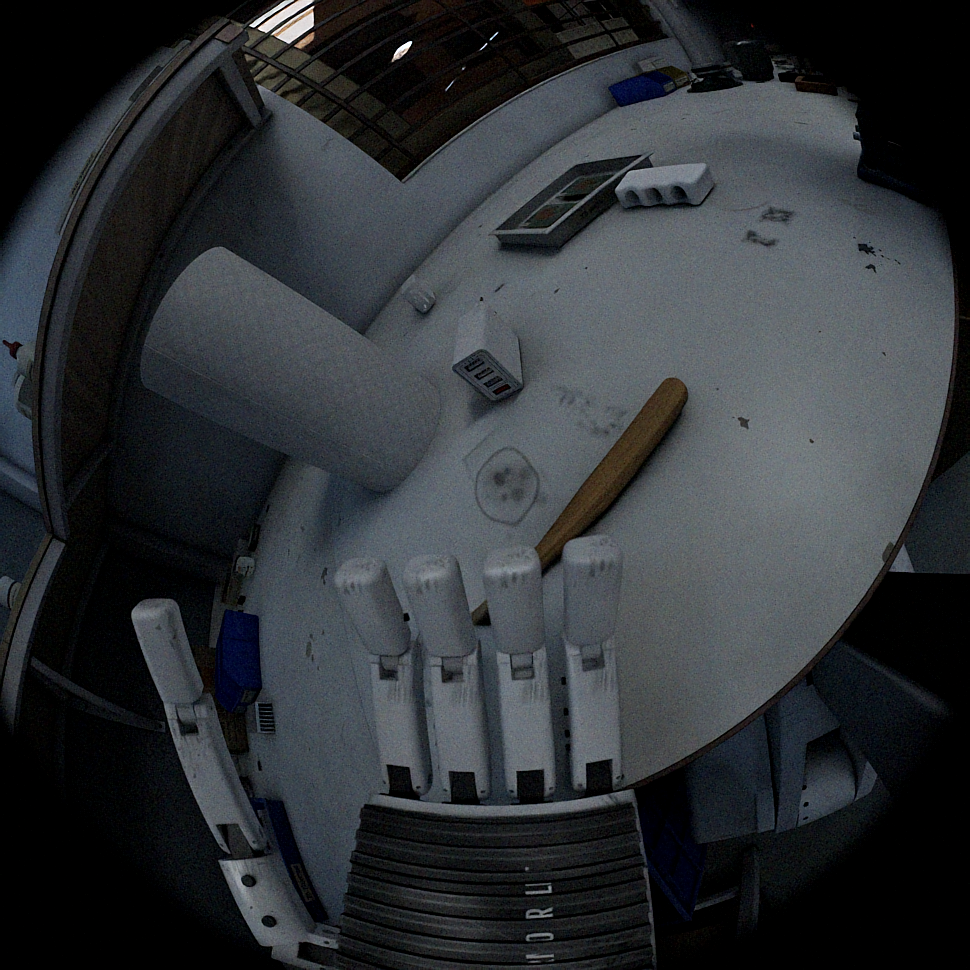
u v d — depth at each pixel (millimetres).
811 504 69
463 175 486
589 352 172
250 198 337
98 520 433
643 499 121
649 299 153
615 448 120
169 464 572
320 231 460
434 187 487
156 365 111
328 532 336
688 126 175
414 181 463
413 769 61
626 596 111
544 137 455
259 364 150
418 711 72
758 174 101
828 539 61
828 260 67
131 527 566
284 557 446
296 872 119
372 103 321
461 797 55
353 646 222
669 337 136
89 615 321
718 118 138
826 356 72
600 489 119
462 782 59
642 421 114
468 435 220
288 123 255
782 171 82
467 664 75
